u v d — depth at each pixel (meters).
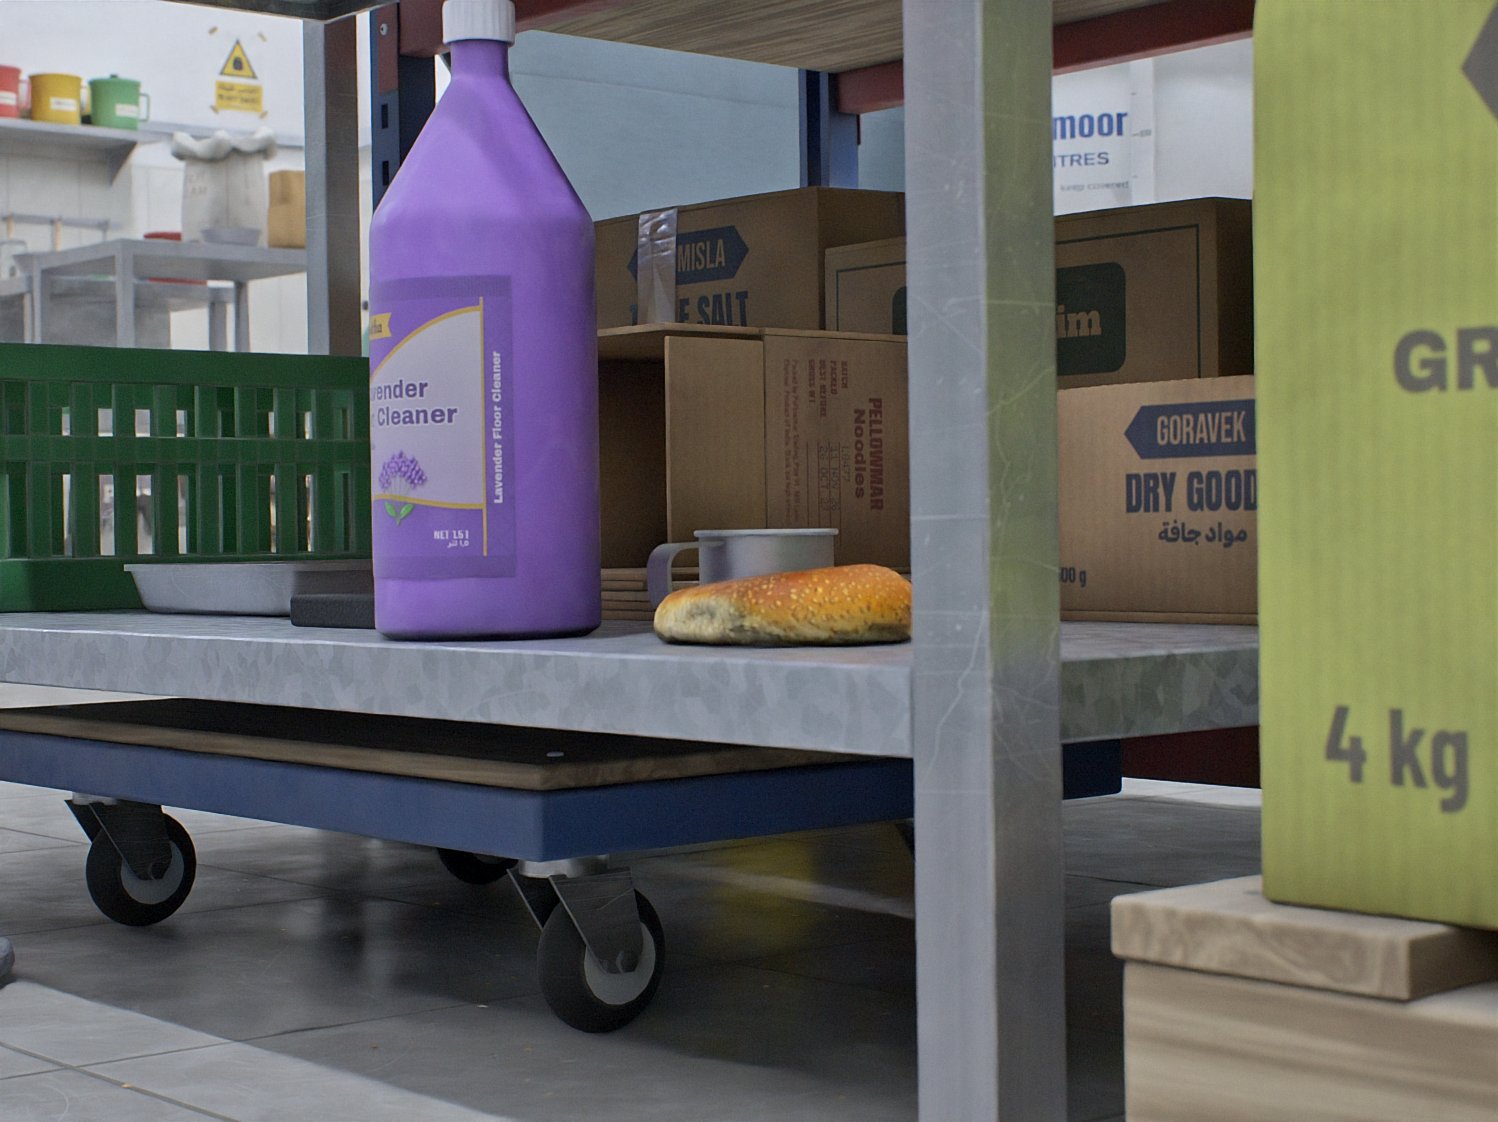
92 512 1.631
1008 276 0.802
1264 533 0.733
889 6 2.234
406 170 1.087
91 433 1.630
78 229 8.429
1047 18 0.814
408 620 1.071
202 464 1.682
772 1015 1.283
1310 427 0.720
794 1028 1.245
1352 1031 0.690
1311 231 0.719
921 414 0.816
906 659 0.870
